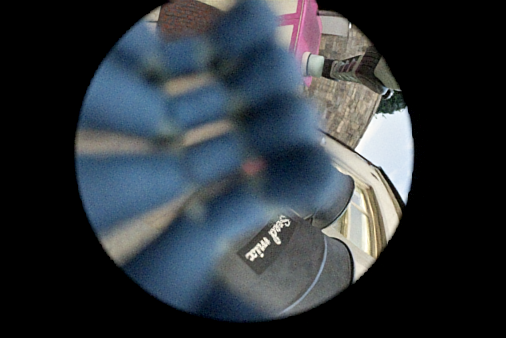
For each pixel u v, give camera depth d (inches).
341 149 60.51
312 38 13.38
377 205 17.63
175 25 9.49
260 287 2.24
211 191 6.47
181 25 10.34
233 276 2.89
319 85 69.44
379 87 3.05
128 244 5.98
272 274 2.64
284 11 8.54
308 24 9.37
